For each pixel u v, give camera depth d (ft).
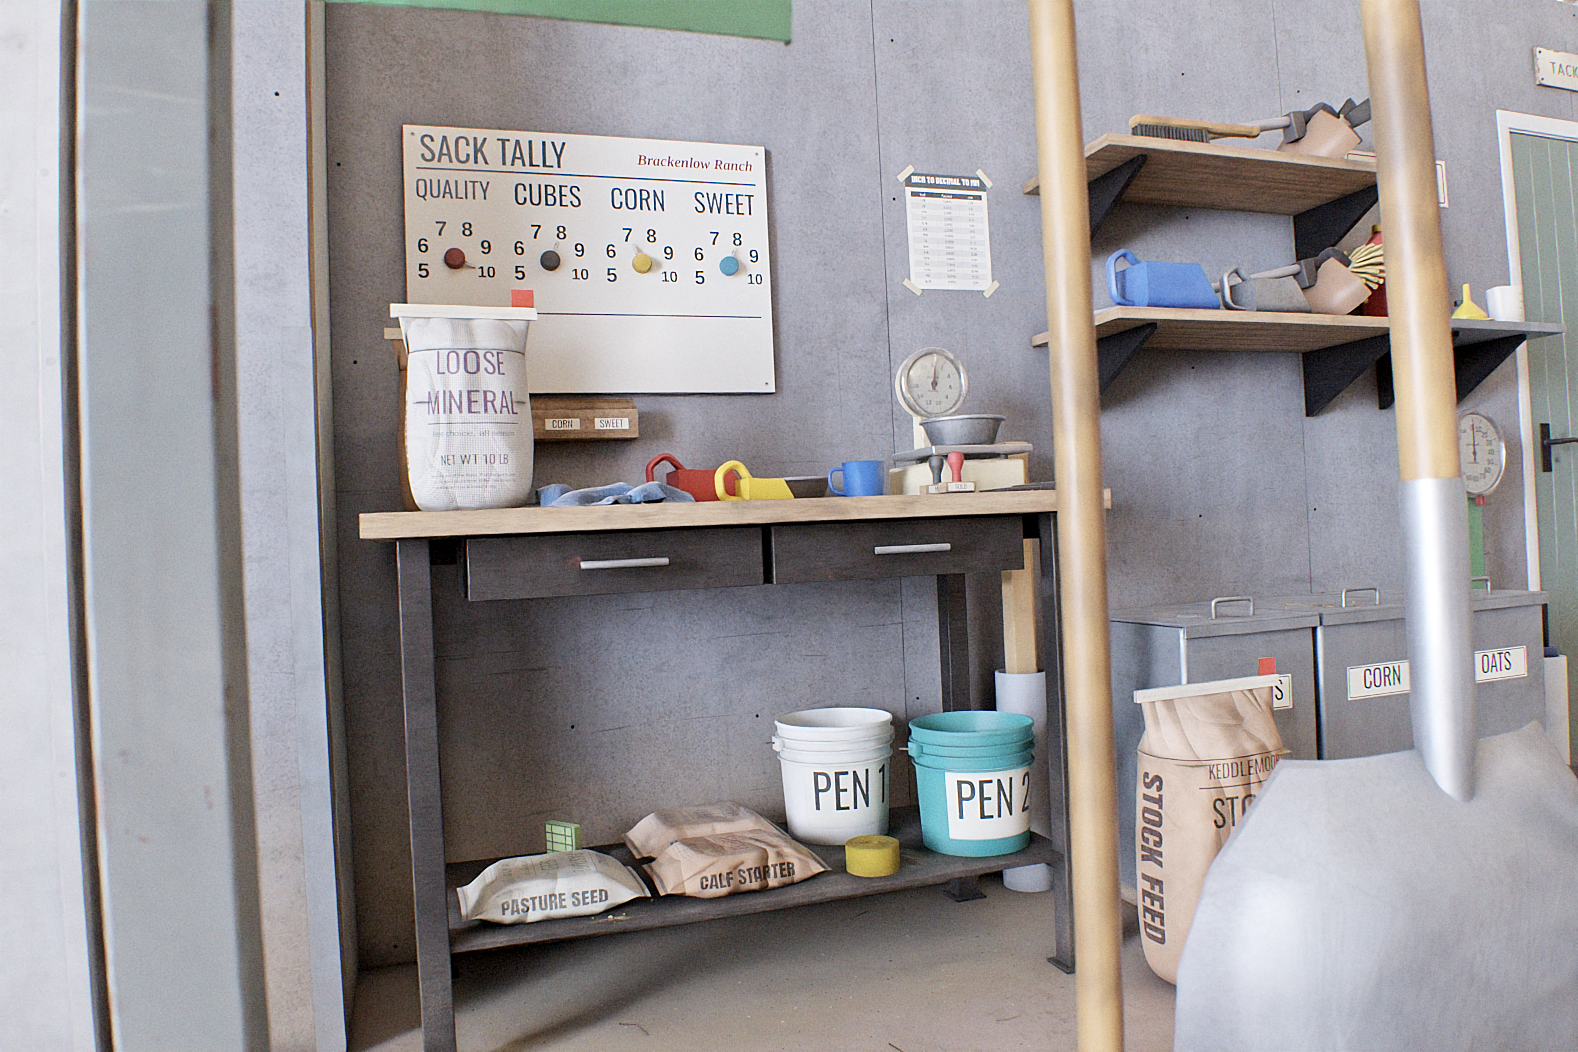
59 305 5.454
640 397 7.723
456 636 7.288
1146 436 9.039
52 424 5.431
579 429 7.381
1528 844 2.070
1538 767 2.207
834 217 8.221
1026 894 8.022
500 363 5.827
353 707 7.071
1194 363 9.214
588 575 5.768
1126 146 7.679
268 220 5.783
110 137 1.054
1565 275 10.782
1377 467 9.830
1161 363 9.108
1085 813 1.731
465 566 5.916
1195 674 7.050
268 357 5.768
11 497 5.535
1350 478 9.724
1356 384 9.779
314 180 6.244
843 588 8.161
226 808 1.073
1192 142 7.842
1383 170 2.171
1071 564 1.741
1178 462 9.133
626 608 7.651
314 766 5.779
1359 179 8.581
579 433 7.380
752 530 6.056
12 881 5.480
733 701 7.873
